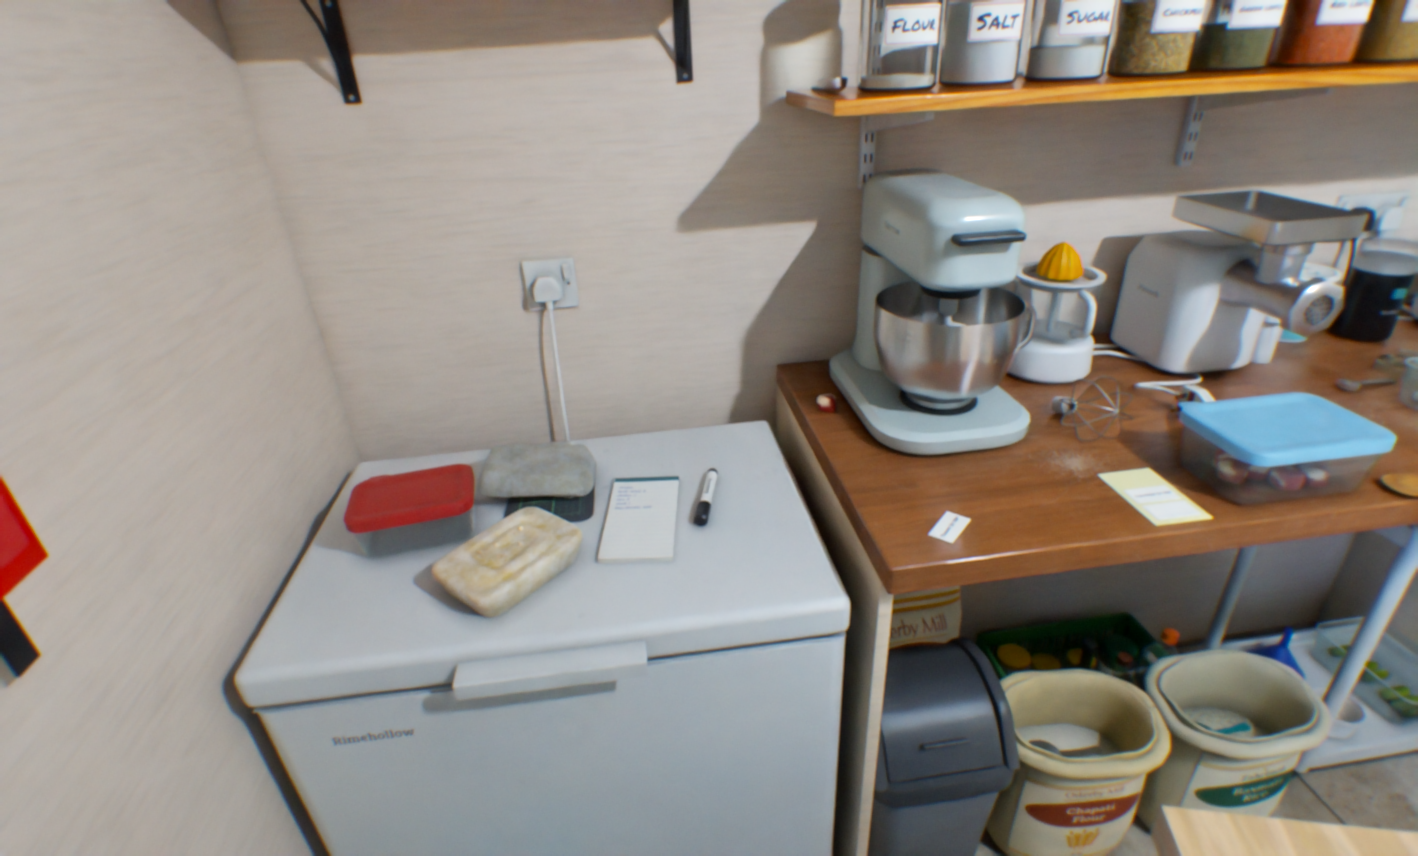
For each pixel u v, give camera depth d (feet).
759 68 3.652
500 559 2.958
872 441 3.523
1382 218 4.400
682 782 3.238
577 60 3.529
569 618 2.830
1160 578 5.760
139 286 2.519
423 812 3.112
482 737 2.944
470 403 4.294
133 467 2.396
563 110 3.625
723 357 4.369
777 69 3.665
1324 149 4.247
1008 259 3.044
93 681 2.128
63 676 2.022
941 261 3.033
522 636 2.756
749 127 3.778
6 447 1.917
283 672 2.657
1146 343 4.073
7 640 1.759
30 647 1.822
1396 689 5.010
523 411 4.363
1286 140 4.190
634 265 4.039
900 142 3.913
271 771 3.025
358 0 3.297
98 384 2.277
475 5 3.366
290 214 3.681
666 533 3.259
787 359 4.430
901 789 3.681
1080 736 4.672
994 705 3.834
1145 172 4.170
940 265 3.042
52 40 2.223
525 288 4.019
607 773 3.145
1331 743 4.758
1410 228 4.571
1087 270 3.960
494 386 4.264
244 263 3.246
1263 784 4.258
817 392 4.039
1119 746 4.581
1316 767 5.051
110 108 2.460
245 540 3.023
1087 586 5.692
